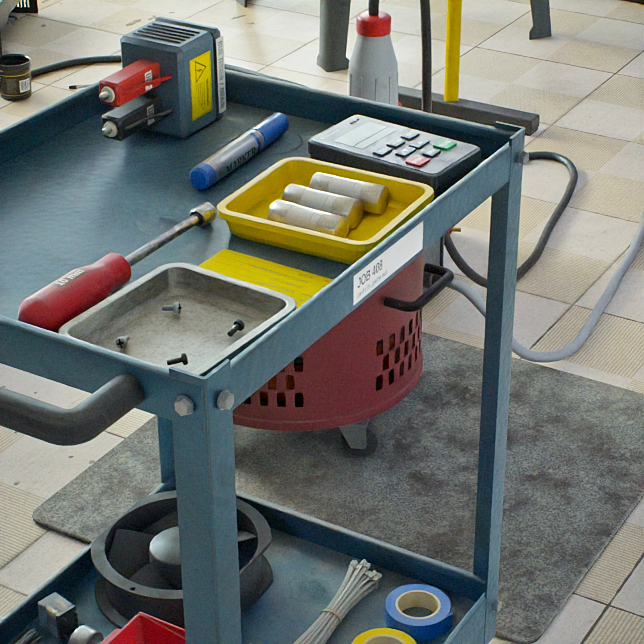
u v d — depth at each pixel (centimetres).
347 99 136.2
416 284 194.2
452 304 234.2
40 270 115.2
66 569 153.8
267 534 155.0
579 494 191.7
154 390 98.0
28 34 335.4
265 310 108.3
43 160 132.1
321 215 117.2
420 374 202.5
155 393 98.1
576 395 211.0
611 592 177.1
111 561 154.6
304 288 112.6
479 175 123.7
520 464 197.2
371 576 155.2
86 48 328.1
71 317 106.5
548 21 333.4
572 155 281.3
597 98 304.7
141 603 149.1
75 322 104.5
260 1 354.5
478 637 150.9
